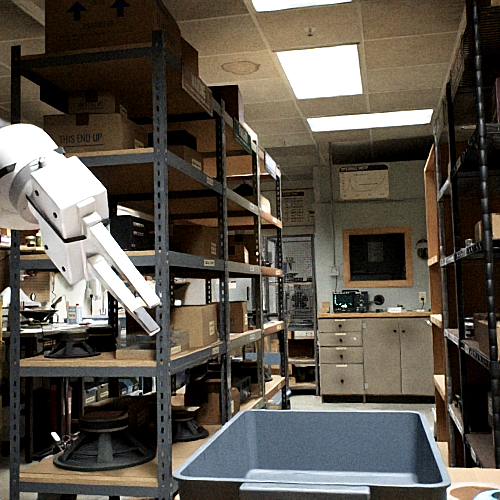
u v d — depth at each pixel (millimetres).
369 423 1057
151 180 2956
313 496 659
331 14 3949
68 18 2492
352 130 6869
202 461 818
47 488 2349
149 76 2724
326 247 7355
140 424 3027
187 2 3737
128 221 2450
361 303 6937
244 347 5814
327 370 6799
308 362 7333
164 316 2303
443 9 3914
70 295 6839
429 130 6956
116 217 2460
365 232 7267
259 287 4093
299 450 1072
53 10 2504
